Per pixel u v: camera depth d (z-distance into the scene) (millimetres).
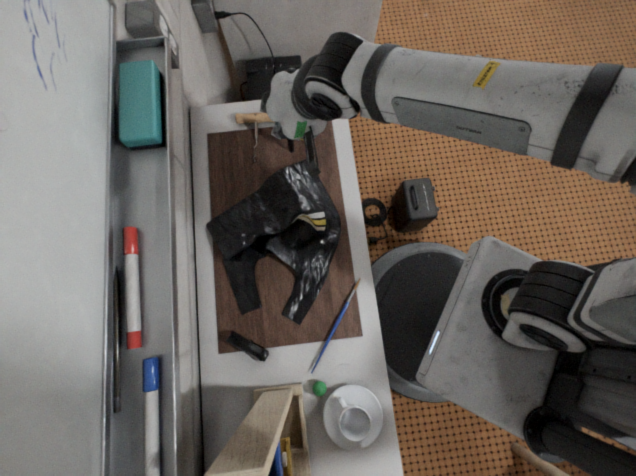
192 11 968
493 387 595
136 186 448
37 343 289
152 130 434
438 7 1822
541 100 233
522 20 1802
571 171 1610
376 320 710
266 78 1261
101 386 365
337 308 714
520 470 1331
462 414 1376
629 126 204
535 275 521
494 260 645
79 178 369
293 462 638
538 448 567
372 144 1644
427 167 1616
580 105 218
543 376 599
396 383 1185
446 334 621
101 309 381
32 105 315
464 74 265
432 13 1813
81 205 367
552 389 591
